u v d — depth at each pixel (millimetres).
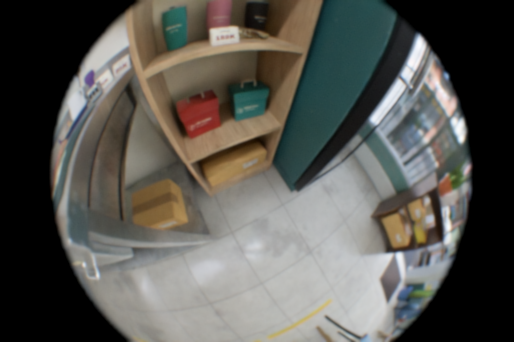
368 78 205
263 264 723
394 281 565
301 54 295
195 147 496
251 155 792
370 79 209
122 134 206
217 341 355
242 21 279
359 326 364
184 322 400
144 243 147
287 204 920
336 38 196
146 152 589
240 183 951
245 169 862
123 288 342
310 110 467
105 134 129
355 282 653
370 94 226
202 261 681
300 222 870
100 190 101
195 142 507
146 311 323
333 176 1070
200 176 659
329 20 159
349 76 252
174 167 763
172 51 205
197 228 627
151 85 192
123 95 197
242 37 246
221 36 186
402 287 475
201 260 682
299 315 542
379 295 529
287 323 506
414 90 104
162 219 475
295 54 313
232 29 182
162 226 511
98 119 67
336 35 188
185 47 213
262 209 886
